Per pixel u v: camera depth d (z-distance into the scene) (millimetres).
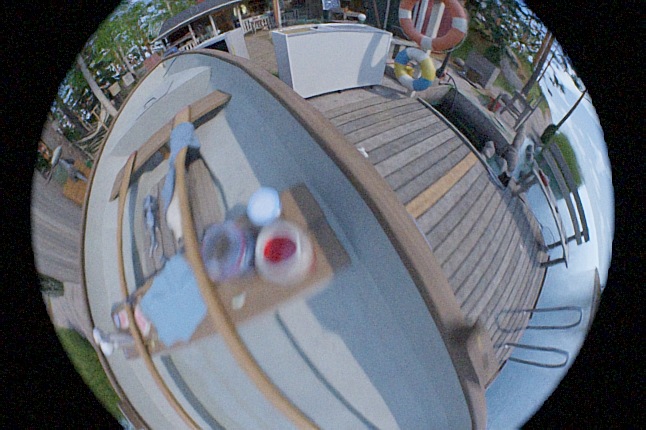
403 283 300
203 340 317
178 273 361
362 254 395
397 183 1117
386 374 348
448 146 1271
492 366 96
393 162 1182
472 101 1758
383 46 1048
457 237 963
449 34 554
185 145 511
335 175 372
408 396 296
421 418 226
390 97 1525
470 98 1796
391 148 1233
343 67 1208
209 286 333
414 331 296
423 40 805
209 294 319
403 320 323
